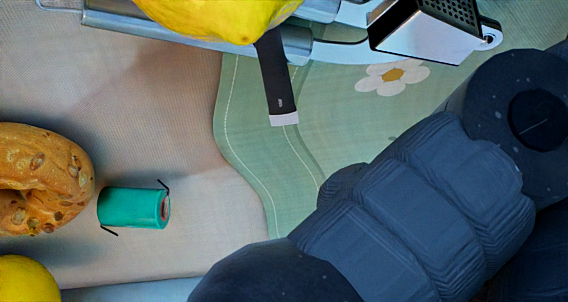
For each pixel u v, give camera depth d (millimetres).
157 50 318
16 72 323
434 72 350
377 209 75
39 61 318
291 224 493
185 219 480
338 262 72
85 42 309
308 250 73
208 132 384
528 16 317
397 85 357
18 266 476
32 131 352
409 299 73
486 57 342
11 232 402
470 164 77
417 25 275
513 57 82
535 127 79
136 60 323
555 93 81
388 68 343
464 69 350
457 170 77
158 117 366
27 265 481
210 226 494
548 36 332
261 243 77
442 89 364
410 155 78
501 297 87
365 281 72
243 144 393
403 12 274
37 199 387
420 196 75
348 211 75
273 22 183
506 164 77
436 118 80
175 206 461
